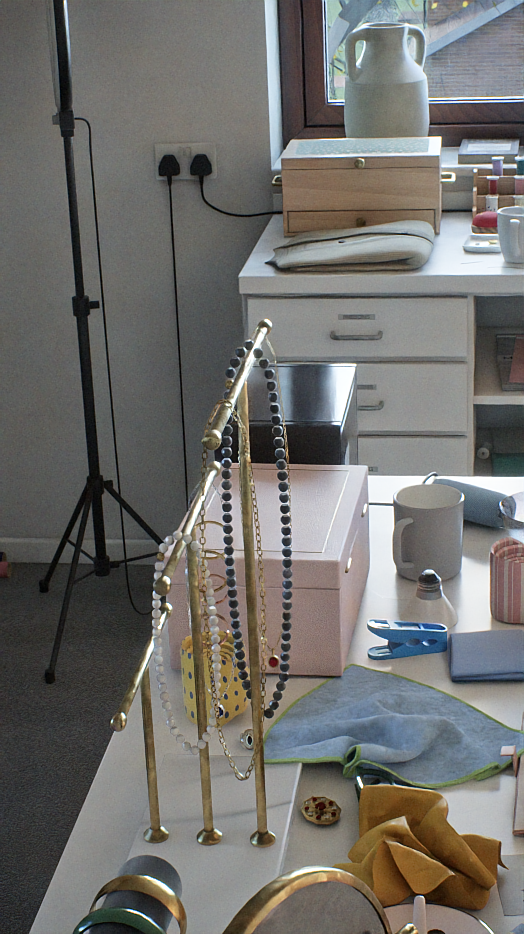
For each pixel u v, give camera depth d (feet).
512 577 5.956
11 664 12.509
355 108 12.685
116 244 13.219
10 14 12.684
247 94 12.671
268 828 4.755
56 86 11.157
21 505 14.132
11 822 10.496
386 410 11.428
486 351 12.363
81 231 13.218
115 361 13.568
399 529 6.254
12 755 11.265
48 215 13.206
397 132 12.642
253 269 11.303
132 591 13.631
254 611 4.437
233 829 4.758
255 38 12.515
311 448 6.480
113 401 13.693
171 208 12.982
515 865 4.642
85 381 12.279
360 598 6.171
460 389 11.308
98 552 12.758
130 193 13.059
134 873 3.835
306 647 5.657
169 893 3.797
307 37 13.194
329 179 11.933
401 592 6.325
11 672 12.389
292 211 12.064
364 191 11.936
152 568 14.041
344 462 6.626
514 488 7.258
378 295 11.218
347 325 11.251
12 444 13.944
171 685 5.709
